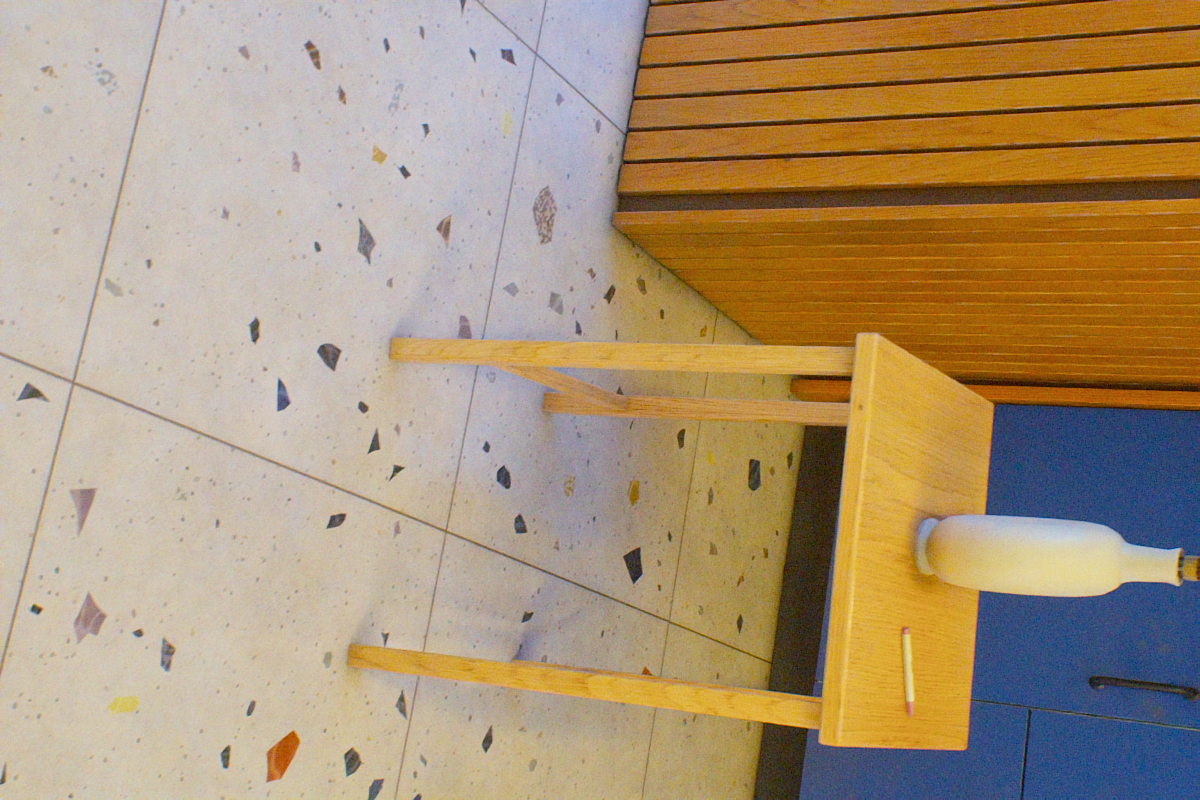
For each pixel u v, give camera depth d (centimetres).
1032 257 221.7
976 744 262.3
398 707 197.3
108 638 158.5
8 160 147.1
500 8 211.1
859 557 163.2
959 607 189.3
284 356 178.2
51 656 152.8
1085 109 210.5
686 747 261.0
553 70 222.1
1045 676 260.5
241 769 174.7
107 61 156.3
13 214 147.7
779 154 226.8
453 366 204.6
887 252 228.4
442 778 205.4
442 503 203.5
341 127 185.2
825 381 288.1
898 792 265.6
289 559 179.9
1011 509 269.9
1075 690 258.1
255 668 175.9
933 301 244.7
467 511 208.1
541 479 222.6
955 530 170.5
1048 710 261.0
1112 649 257.3
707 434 264.1
